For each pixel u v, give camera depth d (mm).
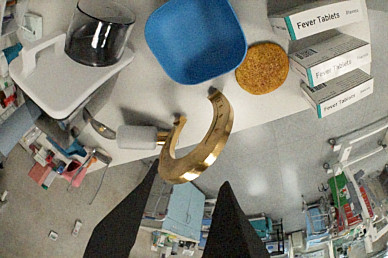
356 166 1471
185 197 1923
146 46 187
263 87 192
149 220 1532
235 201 110
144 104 260
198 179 2192
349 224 1289
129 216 65
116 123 308
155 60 201
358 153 1291
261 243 80
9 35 150
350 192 885
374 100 784
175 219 1605
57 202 935
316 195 2199
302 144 1392
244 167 1815
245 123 252
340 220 892
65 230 882
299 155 1514
